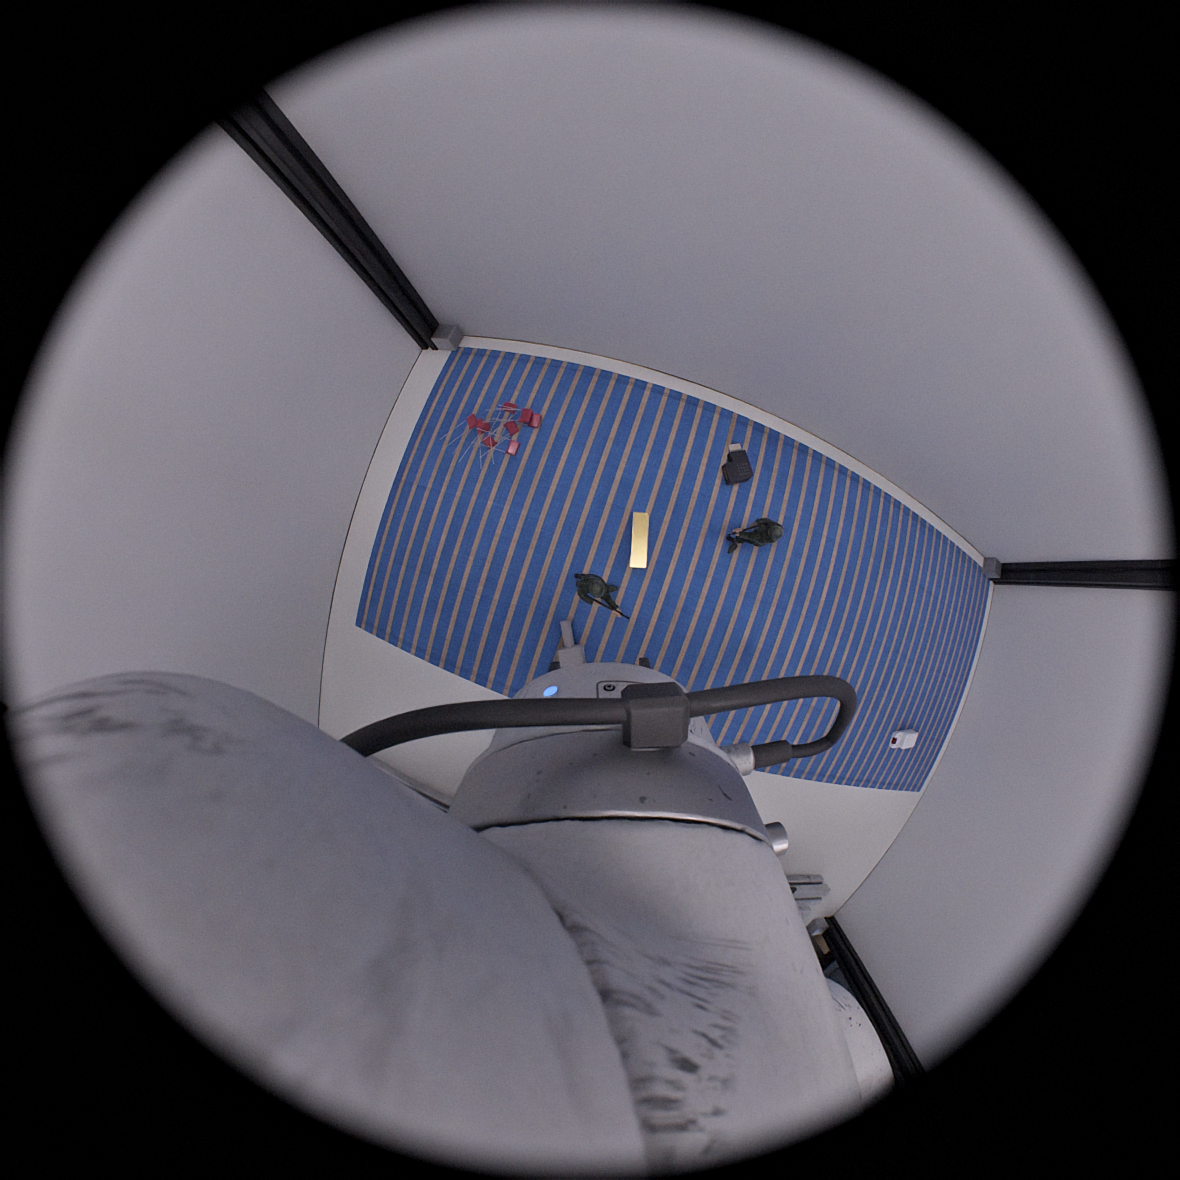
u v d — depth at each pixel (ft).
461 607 1.153
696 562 1.084
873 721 1.034
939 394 0.482
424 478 1.152
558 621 1.126
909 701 1.013
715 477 1.070
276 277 0.394
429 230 0.540
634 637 1.108
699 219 0.405
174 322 0.205
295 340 0.584
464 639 1.155
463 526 1.144
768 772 1.079
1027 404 0.251
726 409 1.056
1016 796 0.434
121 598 0.293
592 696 0.298
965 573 0.964
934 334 0.343
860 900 0.963
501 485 1.129
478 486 1.136
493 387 1.122
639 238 0.512
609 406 1.091
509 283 0.775
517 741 0.203
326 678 1.225
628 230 0.494
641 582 1.101
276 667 0.940
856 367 0.611
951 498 0.812
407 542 1.164
